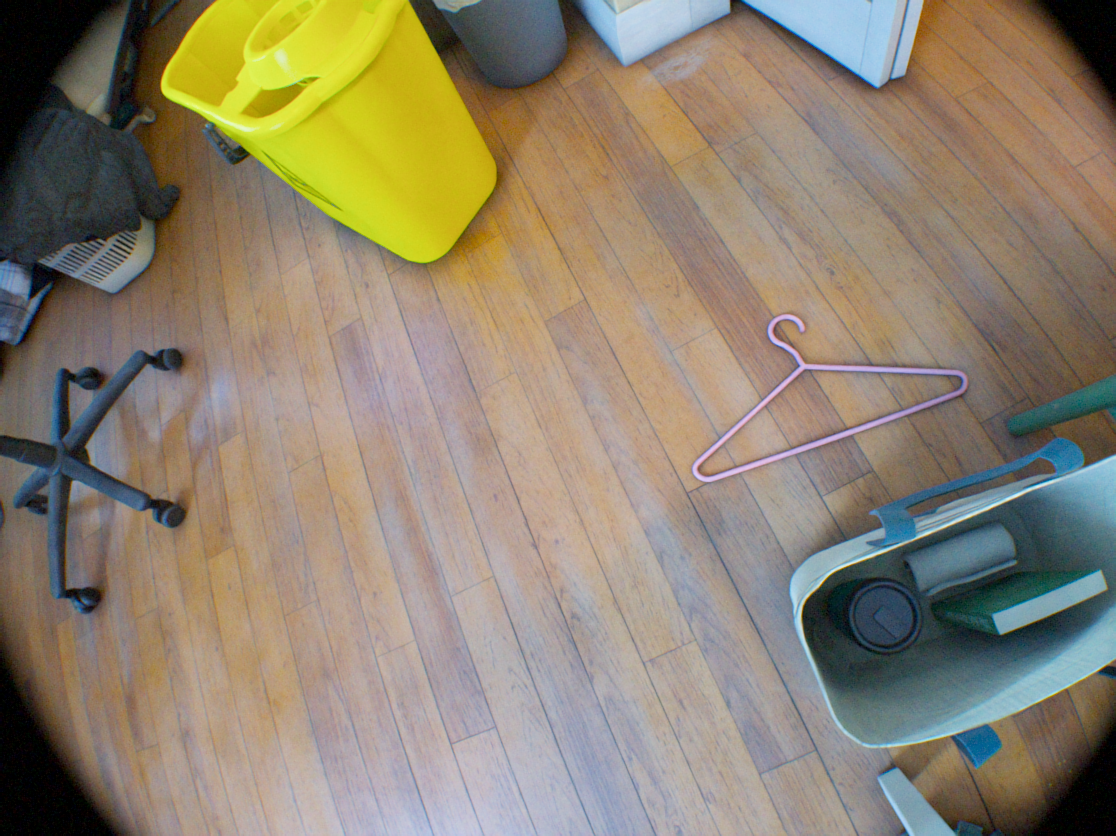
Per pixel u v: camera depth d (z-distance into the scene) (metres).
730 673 0.725
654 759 0.720
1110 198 0.733
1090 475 0.489
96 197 1.107
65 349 1.392
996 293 0.755
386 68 0.707
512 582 0.845
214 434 1.112
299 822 0.831
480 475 0.911
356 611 0.907
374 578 0.914
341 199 0.854
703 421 0.830
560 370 0.922
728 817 0.674
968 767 0.608
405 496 0.940
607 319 0.923
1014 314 0.740
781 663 0.711
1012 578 0.624
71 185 1.038
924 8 0.918
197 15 1.762
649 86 1.037
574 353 0.923
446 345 1.002
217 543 1.033
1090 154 0.759
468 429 0.941
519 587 0.840
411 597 0.886
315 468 1.011
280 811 0.846
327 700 0.878
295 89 1.025
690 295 0.892
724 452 0.809
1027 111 0.809
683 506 0.804
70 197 1.037
